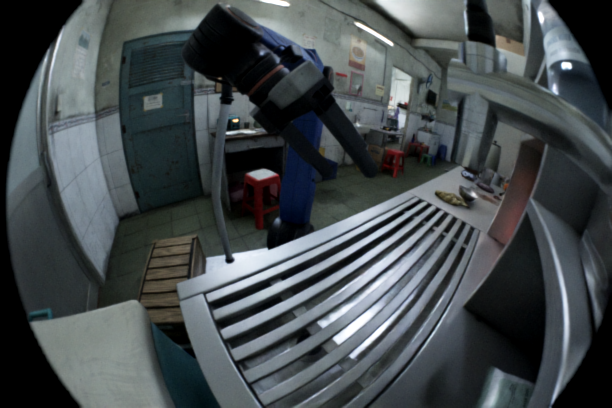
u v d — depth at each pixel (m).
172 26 0.964
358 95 2.939
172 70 1.269
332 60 2.344
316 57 0.425
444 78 4.572
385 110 3.576
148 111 1.318
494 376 0.073
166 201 1.852
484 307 0.161
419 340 0.159
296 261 0.265
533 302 0.100
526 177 0.238
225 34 0.140
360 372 0.134
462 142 0.054
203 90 1.599
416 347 0.152
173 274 0.624
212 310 0.187
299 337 0.213
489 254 0.281
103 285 0.773
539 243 0.059
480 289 0.167
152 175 1.634
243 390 0.108
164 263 0.660
